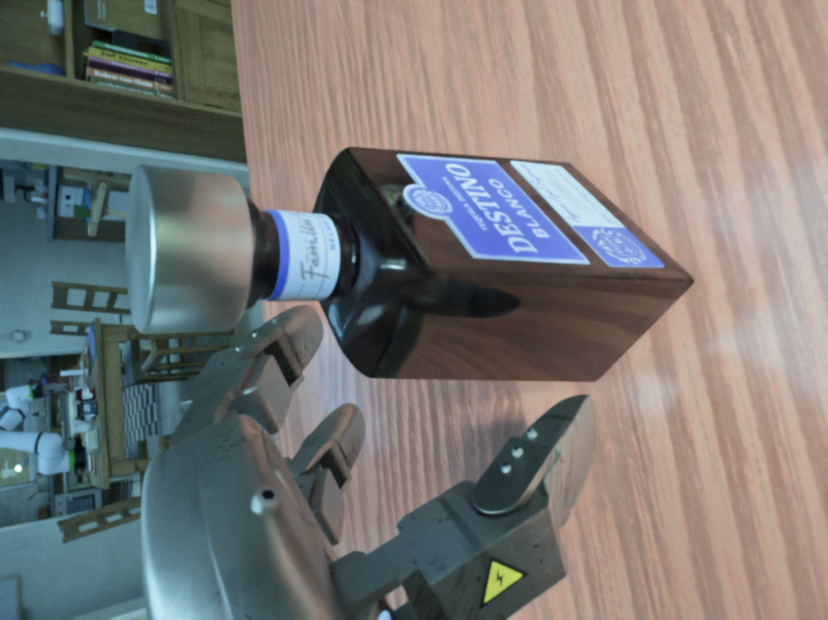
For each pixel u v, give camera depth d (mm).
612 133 218
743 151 178
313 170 448
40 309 4846
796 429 167
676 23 195
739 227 179
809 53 161
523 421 262
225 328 129
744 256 178
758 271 175
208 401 166
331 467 234
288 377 213
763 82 172
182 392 4446
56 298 3021
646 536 210
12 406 3401
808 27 161
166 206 109
